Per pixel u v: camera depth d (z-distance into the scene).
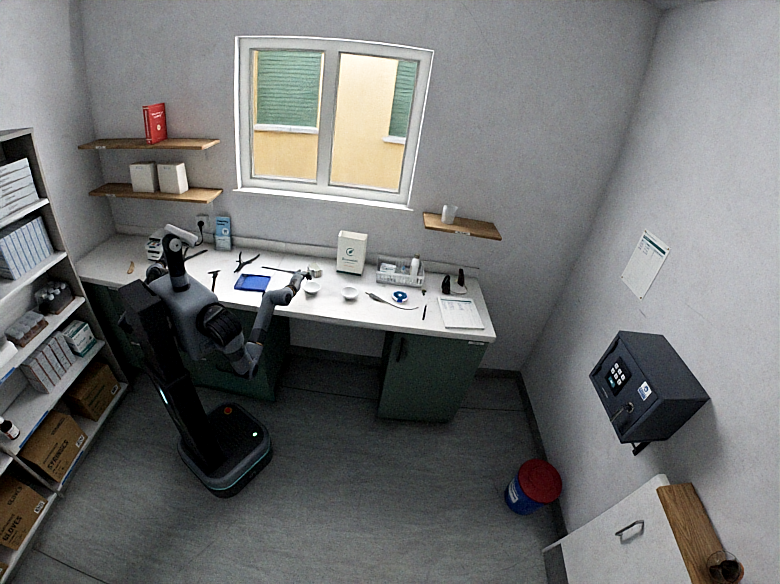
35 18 0.963
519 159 1.644
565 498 1.583
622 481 1.206
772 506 0.543
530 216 1.820
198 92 1.508
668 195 1.200
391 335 1.801
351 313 1.626
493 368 2.533
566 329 1.974
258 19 1.309
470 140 1.612
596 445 1.459
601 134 1.516
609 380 1.159
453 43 1.351
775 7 0.577
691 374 0.971
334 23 1.324
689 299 1.052
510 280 2.070
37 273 1.157
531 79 1.409
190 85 1.485
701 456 0.847
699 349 0.968
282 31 1.345
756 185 0.759
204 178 1.785
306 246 1.995
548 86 1.417
